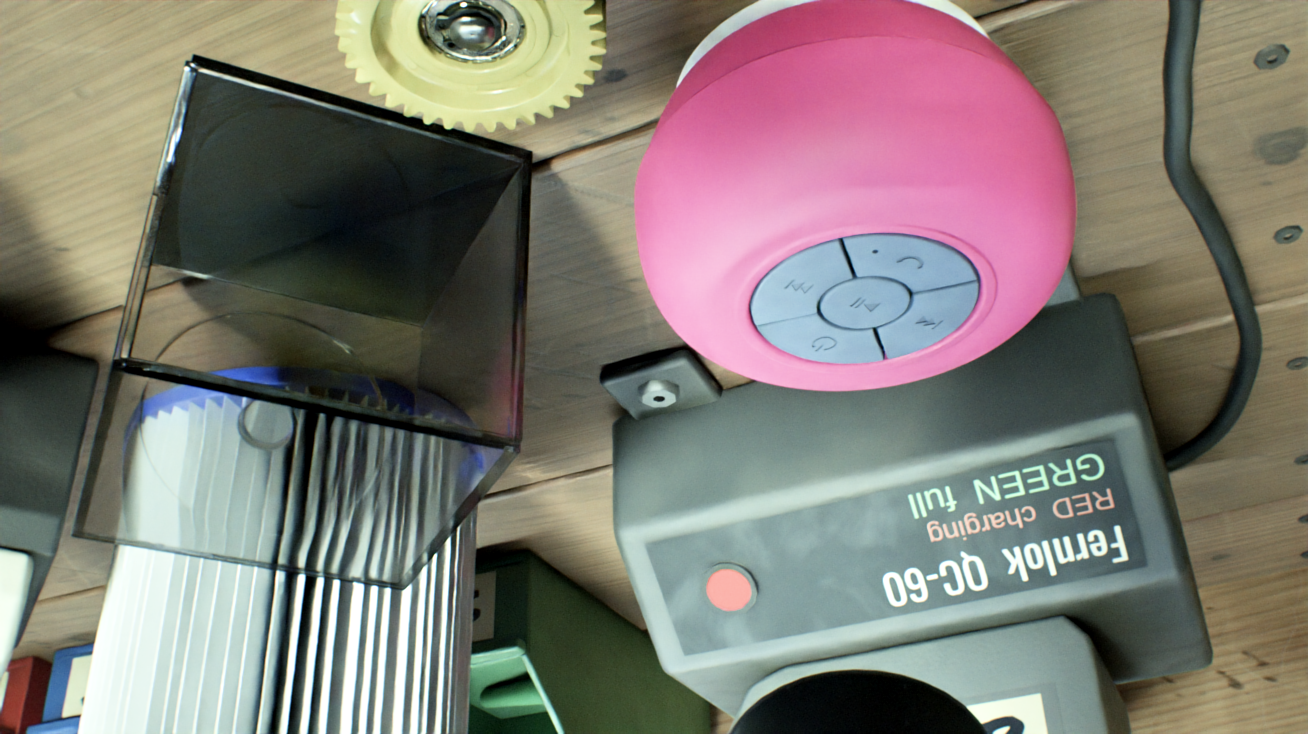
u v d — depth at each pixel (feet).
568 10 0.733
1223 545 1.635
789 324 0.849
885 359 0.893
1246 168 1.005
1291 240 1.083
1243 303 1.129
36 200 0.983
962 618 1.151
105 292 1.088
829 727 0.361
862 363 0.896
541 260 1.076
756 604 1.195
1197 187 0.995
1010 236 0.779
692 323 0.850
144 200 0.990
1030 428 1.096
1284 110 0.950
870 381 0.913
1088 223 1.059
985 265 0.800
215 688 1.059
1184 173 0.976
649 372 1.197
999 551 1.121
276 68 0.879
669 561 1.206
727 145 0.761
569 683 1.558
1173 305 1.166
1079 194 1.027
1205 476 1.462
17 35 0.840
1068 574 1.110
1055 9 0.861
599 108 0.926
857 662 1.203
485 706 1.933
